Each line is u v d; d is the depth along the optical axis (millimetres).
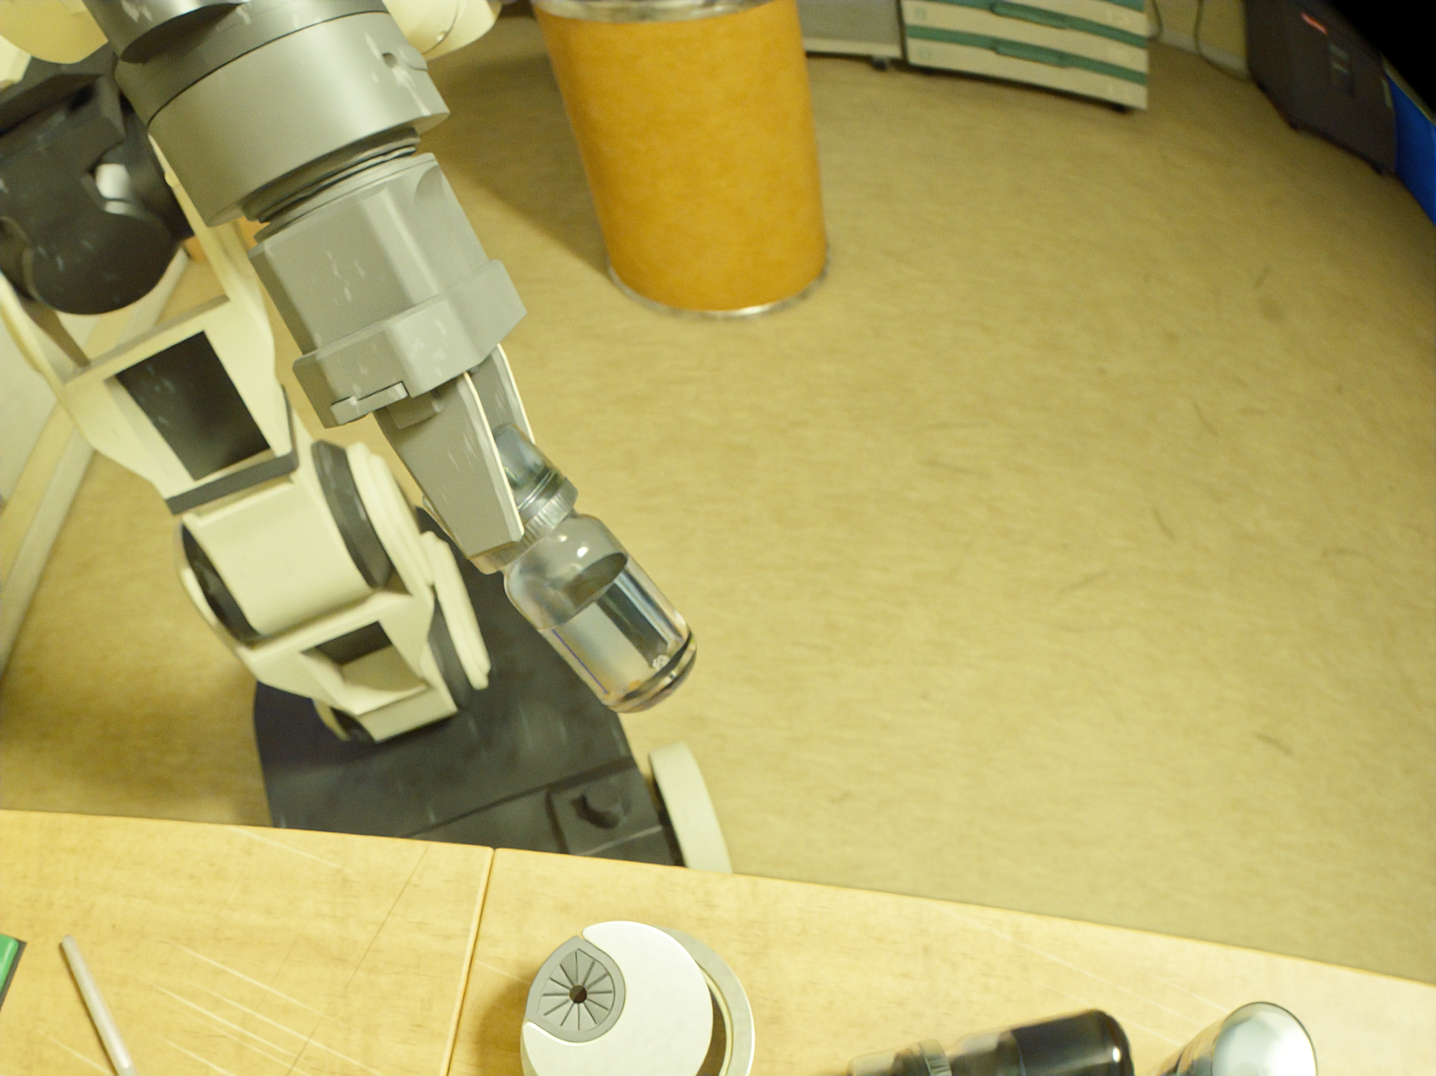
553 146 1855
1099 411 1318
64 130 496
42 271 595
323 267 272
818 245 1470
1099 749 1212
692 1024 415
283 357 1877
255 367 687
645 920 450
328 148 246
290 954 500
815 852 1311
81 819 563
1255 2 930
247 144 247
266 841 521
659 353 1601
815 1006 418
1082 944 386
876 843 1287
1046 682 1258
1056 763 1229
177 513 783
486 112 1965
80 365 719
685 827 1175
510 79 1990
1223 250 1293
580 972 416
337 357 277
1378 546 1094
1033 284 1411
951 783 1272
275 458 756
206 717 1675
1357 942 1020
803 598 1404
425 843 493
